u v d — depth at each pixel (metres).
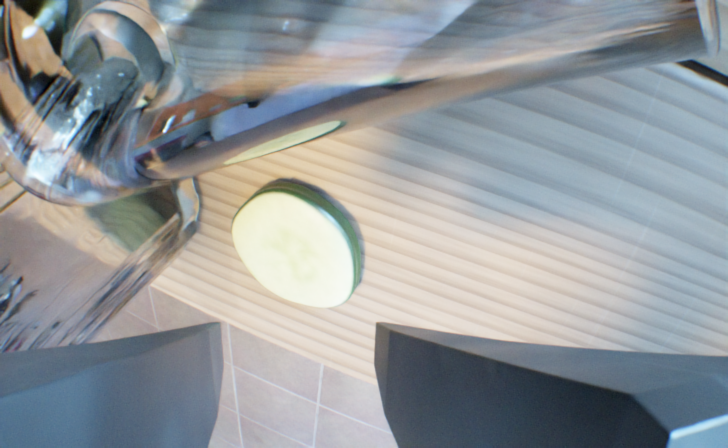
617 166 0.122
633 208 0.126
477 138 0.133
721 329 0.134
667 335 0.143
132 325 2.075
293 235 0.162
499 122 0.128
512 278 0.153
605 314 0.148
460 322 0.170
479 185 0.140
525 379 0.051
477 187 0.141
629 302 0.142
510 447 0.053
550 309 0.154
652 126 0.113
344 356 0.202
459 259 0.156
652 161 0.117
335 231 0.157
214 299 0.214
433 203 0.149
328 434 1.949
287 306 0.198
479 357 0.061
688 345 0.142
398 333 0.088
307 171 0.159
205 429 0.084
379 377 0.103
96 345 0.062
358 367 0.203
